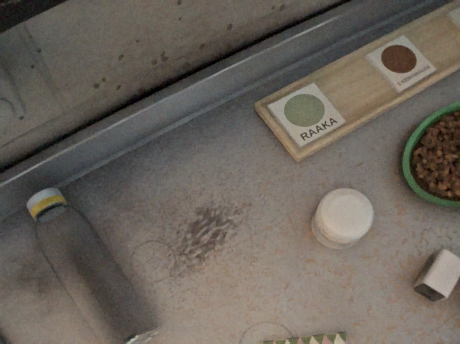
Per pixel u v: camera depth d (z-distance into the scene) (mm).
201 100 705
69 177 693
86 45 530
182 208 678
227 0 590
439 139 690
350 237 608
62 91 574
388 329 622
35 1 175
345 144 709
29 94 546
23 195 665
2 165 630
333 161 700
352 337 619
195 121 721
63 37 501
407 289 639
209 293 640
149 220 673
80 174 695
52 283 643
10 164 638
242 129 717
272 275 647
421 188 664
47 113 593
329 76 742
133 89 648
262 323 627
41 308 632
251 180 691
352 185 689
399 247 659
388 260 653
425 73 738
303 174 694
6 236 664
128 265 652
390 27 779
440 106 730
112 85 617
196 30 610
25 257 655
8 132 582
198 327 625
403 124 720
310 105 718
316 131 705
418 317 626
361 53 752
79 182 691
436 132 686
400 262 650
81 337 620
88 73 572
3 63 484
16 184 633
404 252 656
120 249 659
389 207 678
